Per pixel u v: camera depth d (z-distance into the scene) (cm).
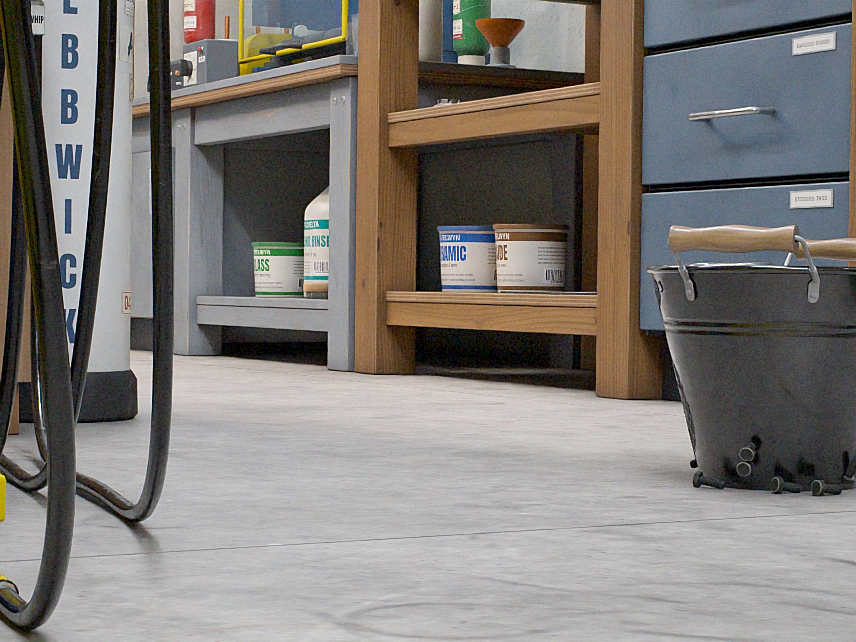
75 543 130.9
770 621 103.6
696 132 289.8
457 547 131.2
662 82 297.3
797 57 269.8
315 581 115.5
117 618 102.1
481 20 408.1
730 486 172.1
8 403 149.5
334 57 384.9
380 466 188.5
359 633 98.6
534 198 442.8
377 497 161.2
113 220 244.1
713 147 286.2
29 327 220.2
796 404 168.1
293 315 413.5
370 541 133.7
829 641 97.9
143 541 132.3
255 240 471.3
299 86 408.6
